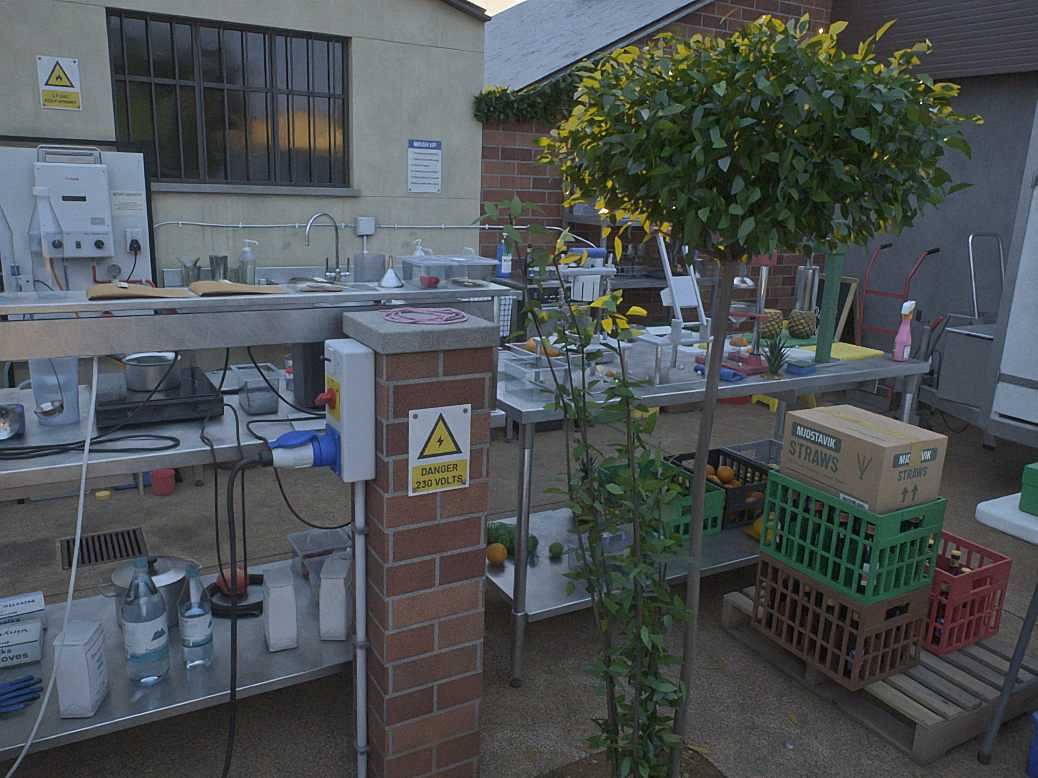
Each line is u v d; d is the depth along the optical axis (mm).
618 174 1559
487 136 4999
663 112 1342
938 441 2315
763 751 2306
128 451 1832
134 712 1973
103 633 2006
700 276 5489
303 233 4591
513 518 3182
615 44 5286
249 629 2346
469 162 4981
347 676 2568
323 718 2368
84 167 3822
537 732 2346
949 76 5383
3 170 3783
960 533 3847
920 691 2384
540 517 3202
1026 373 3804
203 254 4359
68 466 1744
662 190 1406
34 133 3867
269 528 3595
